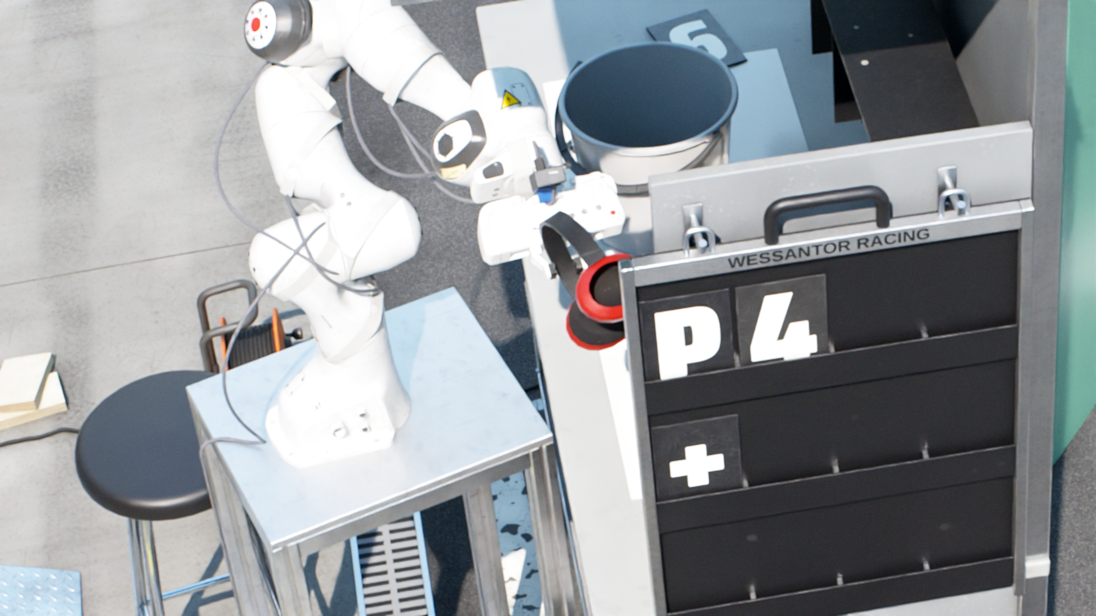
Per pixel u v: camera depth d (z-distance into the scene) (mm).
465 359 4625
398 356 4632
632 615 4205
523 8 5169
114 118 6583
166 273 6219
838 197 3644
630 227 4659
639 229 4658
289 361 4628
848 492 4016
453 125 4084
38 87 6670
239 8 6855
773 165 3648
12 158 6496
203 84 6659
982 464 4033
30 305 6160
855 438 3968
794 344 3815
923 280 3793
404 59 4185
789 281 3740
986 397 3966
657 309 3725
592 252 3897
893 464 3998
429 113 6569
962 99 4012
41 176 6450
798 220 3719
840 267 3747
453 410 4549
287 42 4234
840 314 3804
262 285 4263
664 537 4022
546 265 4023
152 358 6042
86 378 6004
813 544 4095
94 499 4804
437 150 4101
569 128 4553
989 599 4340
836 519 4070
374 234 4267
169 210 6359
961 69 4222
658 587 4060
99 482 4787
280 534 4376
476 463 4472
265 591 5056
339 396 4437
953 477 4039
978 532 4149
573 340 4032
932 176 3714
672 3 5172
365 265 4284
